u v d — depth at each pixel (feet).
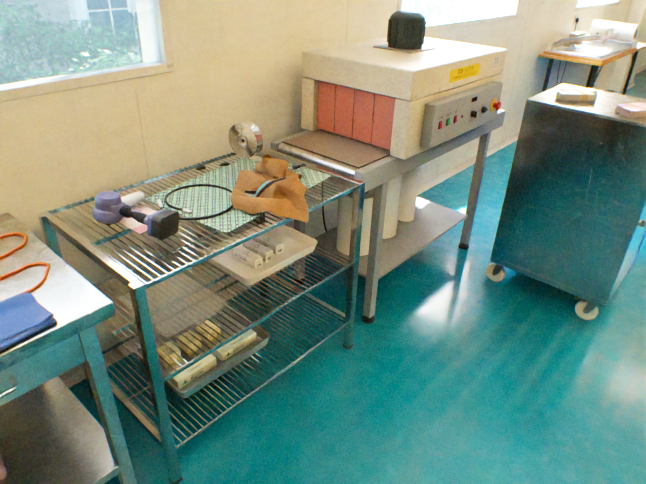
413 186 8.490
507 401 6.216
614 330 7.456
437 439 5.704
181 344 6.026
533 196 7.380
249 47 6.611
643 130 6.104
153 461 5.357
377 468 5.362
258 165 5.798
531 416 6.015
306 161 6.478
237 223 4.797
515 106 14.495
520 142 7.219
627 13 20.326
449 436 5.743
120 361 6.651
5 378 3.477
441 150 7.233
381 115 6.355
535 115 6.935
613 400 6.252
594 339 7.269
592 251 7.077
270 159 5.616
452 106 6.405
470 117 6.924
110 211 4.558
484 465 5.415
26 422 5.029
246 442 5.608
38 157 5.092
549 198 7.227
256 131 6.098
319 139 6.875
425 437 5.725
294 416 5.945
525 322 7.582
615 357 6.942
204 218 4.845
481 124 7.288
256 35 6.625
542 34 14.132
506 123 14.429
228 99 6.662
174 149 6.308
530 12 12.974
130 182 6.005
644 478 5.286
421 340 7.178
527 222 7.592
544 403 6.196
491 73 7.317
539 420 5.963
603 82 21.309
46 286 3.933
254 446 5.565
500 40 12.208
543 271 7.702
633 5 20.122
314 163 6.389
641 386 6.466
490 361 6.832
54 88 4.950
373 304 7.354
